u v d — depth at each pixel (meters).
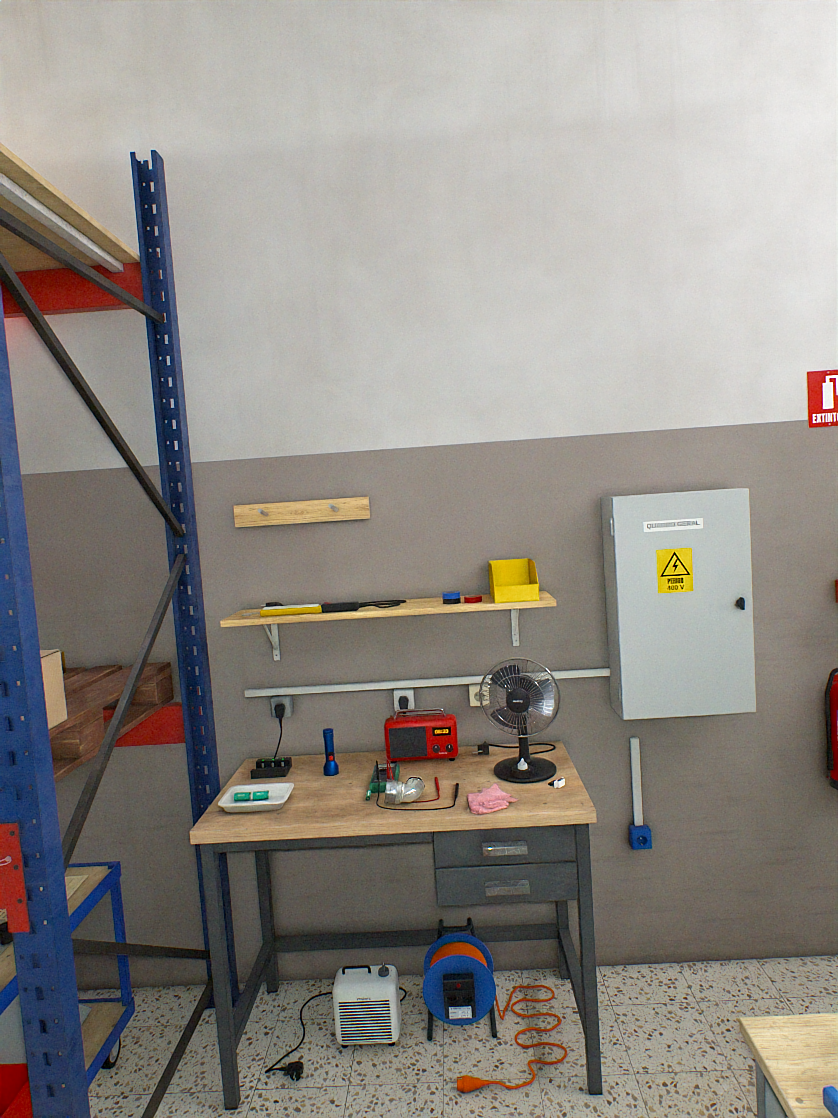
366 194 2.512
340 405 2.571
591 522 2.579
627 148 2.477
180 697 2.669
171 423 2.519
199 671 2.521
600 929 2.695
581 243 2.505
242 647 2.648
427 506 2.590
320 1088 2.221
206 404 2.583
